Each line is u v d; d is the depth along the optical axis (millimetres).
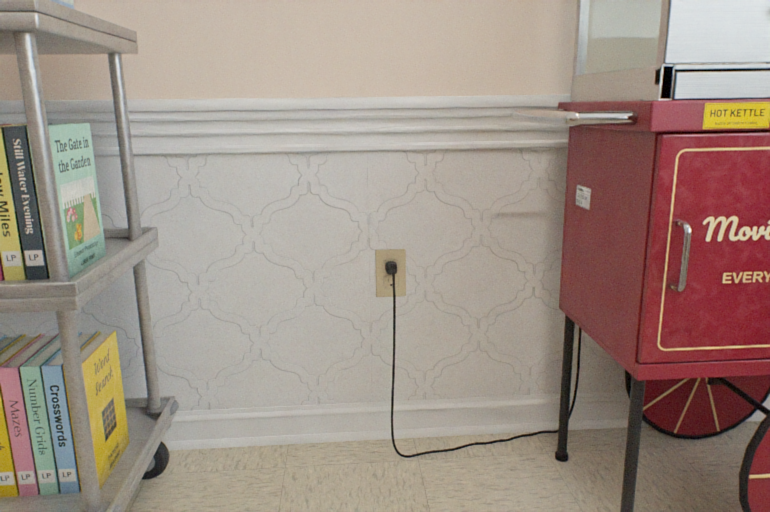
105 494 1076
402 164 1393
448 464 1432
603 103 1068
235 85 1329
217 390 1491
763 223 966
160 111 1309
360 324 1478
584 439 1531
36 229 968
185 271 1415
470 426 1558
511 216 1442
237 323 1454
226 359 1473
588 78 1178
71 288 894
